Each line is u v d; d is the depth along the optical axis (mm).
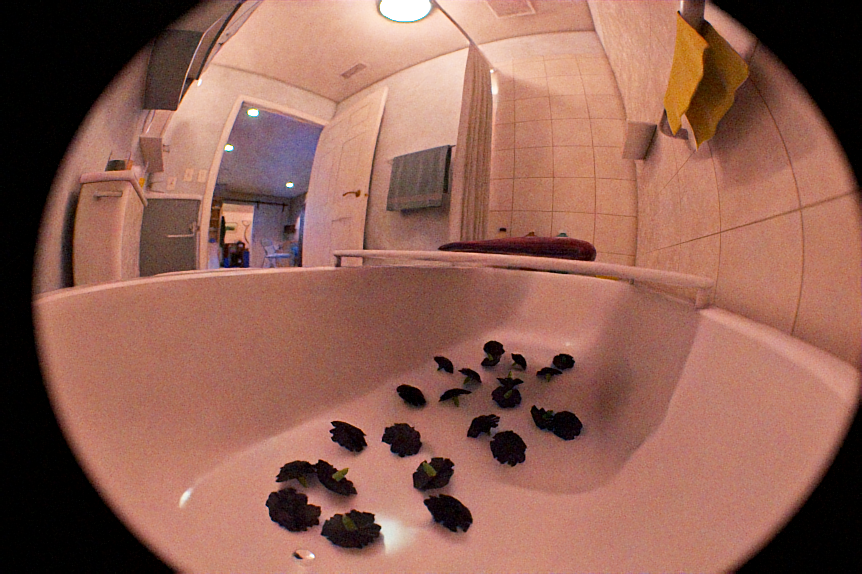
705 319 180
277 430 326
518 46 882
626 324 558
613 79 706
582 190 960
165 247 586
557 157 983
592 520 165
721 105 93
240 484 182
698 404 138
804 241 58
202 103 688
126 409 92
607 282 833
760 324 115
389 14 593
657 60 209
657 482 126
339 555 125
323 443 341
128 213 213
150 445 103
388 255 404
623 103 735
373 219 1618
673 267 442
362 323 560
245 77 844
